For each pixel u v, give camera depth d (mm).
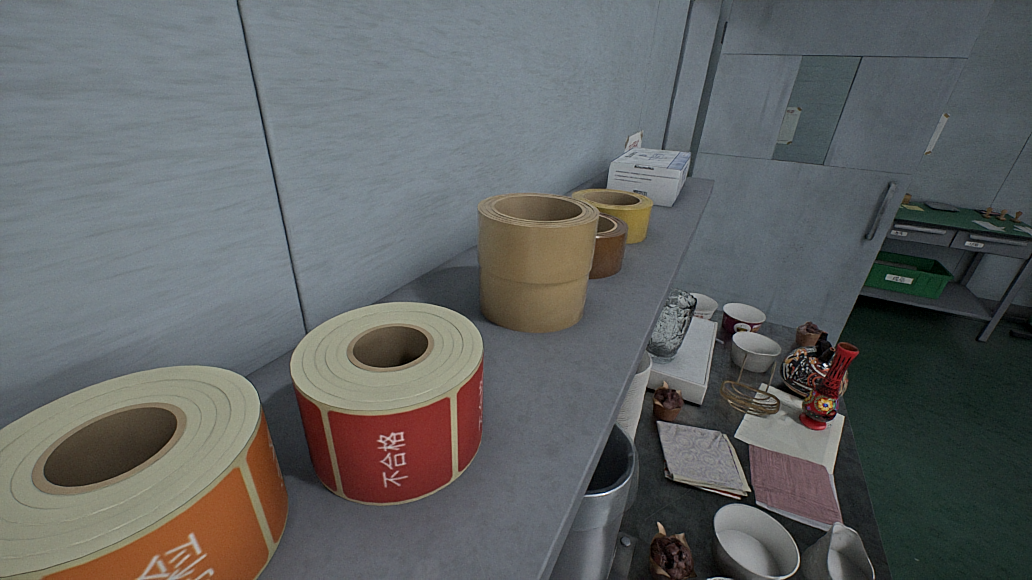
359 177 353
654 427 1125
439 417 204
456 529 207
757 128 2296
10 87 176
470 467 240
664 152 873
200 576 158
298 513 212
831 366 1076
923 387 2606
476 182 517
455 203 488
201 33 231
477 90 472
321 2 287
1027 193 3188
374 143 358
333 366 215
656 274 487
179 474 156
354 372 212
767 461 1026
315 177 315
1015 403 2504
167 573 148
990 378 2714
